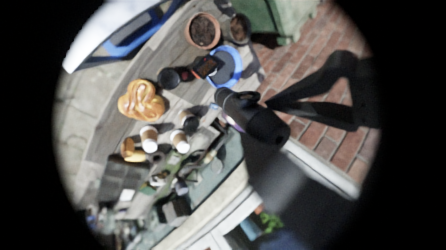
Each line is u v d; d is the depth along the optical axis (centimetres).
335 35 49.7
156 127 43.9
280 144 9.2
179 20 29.4
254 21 50.2
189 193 61.4
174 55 34.7
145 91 32.1
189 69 35.5
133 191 45.8
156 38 28.9
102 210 36.9
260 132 8.9
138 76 31.6
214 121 66.1
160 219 55.9
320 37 55.8
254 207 46.5
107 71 74.4
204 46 31.9
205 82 46.6
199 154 66.8
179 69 38.1
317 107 7.6
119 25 20.4
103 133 32.1
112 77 79.3
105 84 78.0
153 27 69.0
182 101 45.1
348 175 28.5
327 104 7.2
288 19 37.7
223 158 59.4
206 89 48.6
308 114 8.0
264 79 68.7
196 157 66.6
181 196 60.9
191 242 53.9
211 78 46.7
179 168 63.1
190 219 51.3
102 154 34.5
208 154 56.9
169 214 50.8
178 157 54.0
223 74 48.7
